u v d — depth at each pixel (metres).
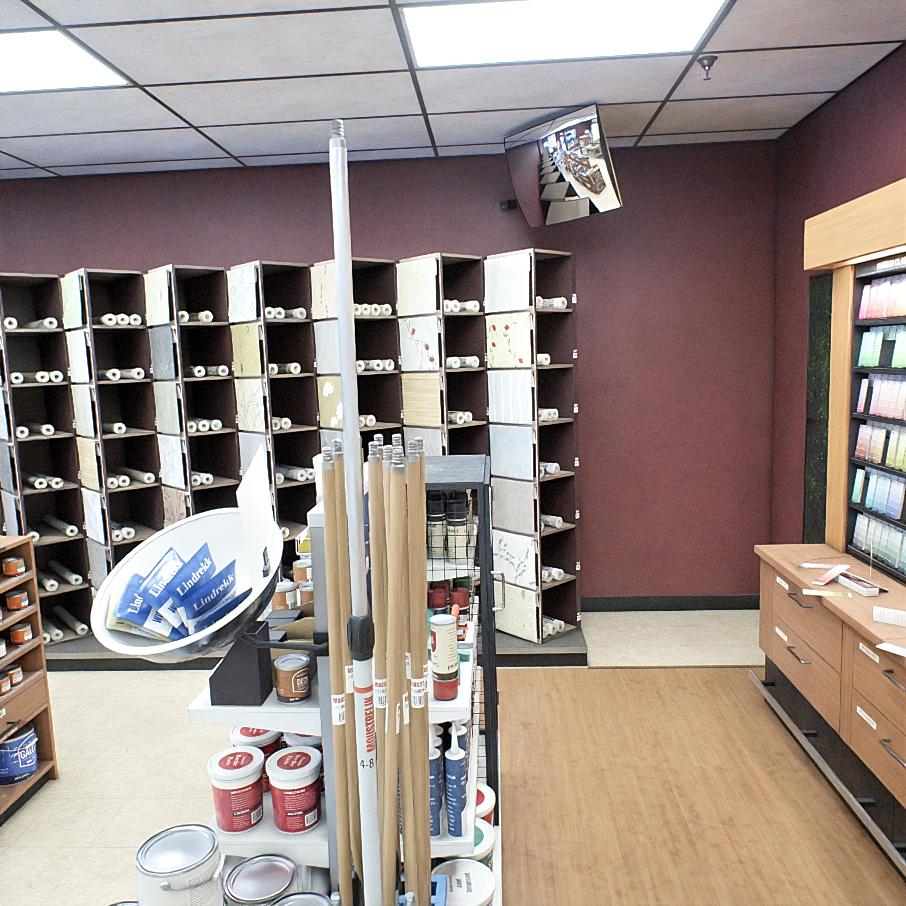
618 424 4.851
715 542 4.914
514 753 3.284
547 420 4.104
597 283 4.744
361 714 1.216
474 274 4.203
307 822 1.924
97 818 2.920
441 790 1.891
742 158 4.599
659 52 3.152
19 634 3.037
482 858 2.123
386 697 1.317
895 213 2.624
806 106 3.950
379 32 2.862
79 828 2.861
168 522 4.416
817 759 2.879
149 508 4.592
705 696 3.753
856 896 2.369
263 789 2.093
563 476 4.214
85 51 2.937
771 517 4.862
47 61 3.028
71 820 2.913
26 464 4.769
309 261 4.829
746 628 4.629
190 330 4.666
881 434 3.115
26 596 3.060
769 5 2.748
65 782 3.181
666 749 3.273
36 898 2.491
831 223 3.119
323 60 3.110
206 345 4.517
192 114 3.725
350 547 1.179
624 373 4.807
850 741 2.711
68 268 4.924
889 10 2.826
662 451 4.857
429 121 3.973
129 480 4.334
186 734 3.556
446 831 1.911
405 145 4.413
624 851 2.620
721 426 4.815
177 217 4.841
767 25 2.921
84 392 4.203
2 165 4.531
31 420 4.770
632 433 4.853
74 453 4.442
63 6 2.566
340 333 1.125
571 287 4.145
